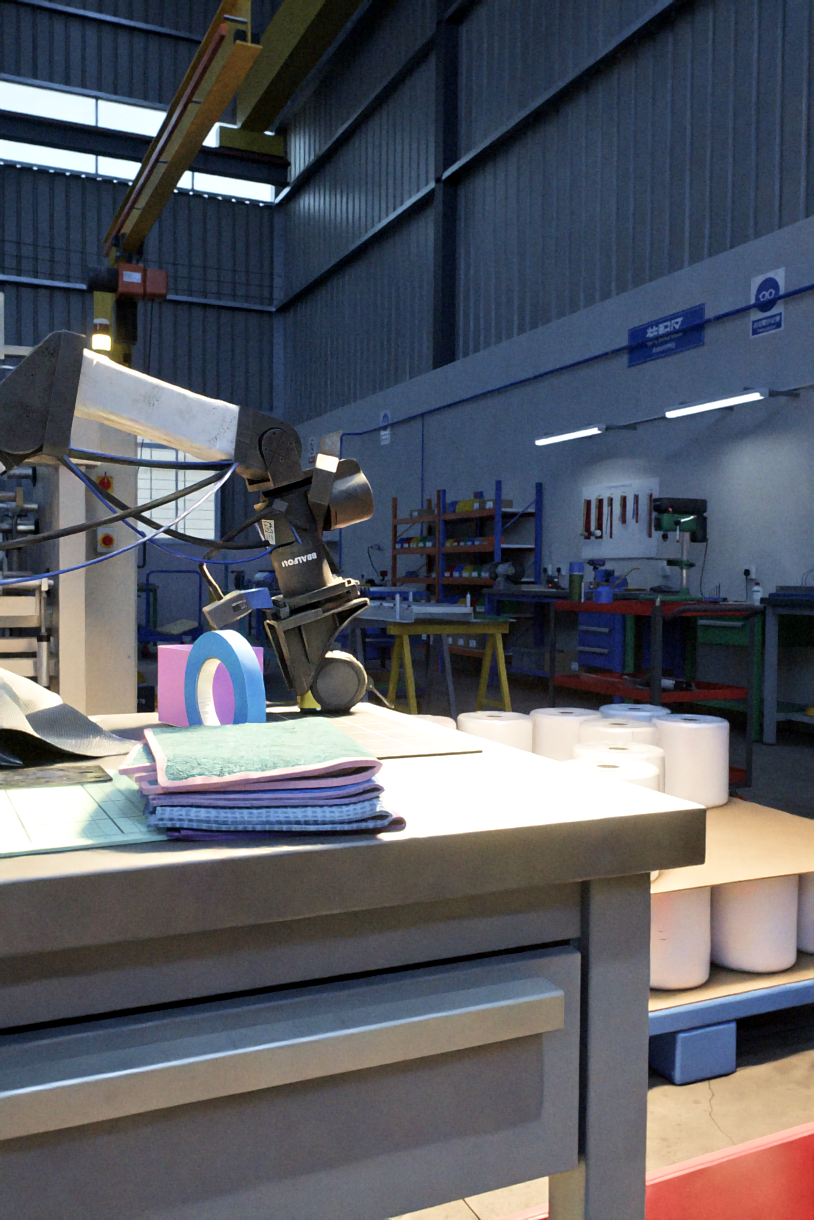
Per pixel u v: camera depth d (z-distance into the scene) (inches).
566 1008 26.81
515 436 384.33
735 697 160.64
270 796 24.12
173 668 40.14
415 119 478.87
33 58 603.35
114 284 267.07
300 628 42.59
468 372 418.02
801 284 256.99
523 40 390.71
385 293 512.13
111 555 34.72
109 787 28.48
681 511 275.20
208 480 39.99
